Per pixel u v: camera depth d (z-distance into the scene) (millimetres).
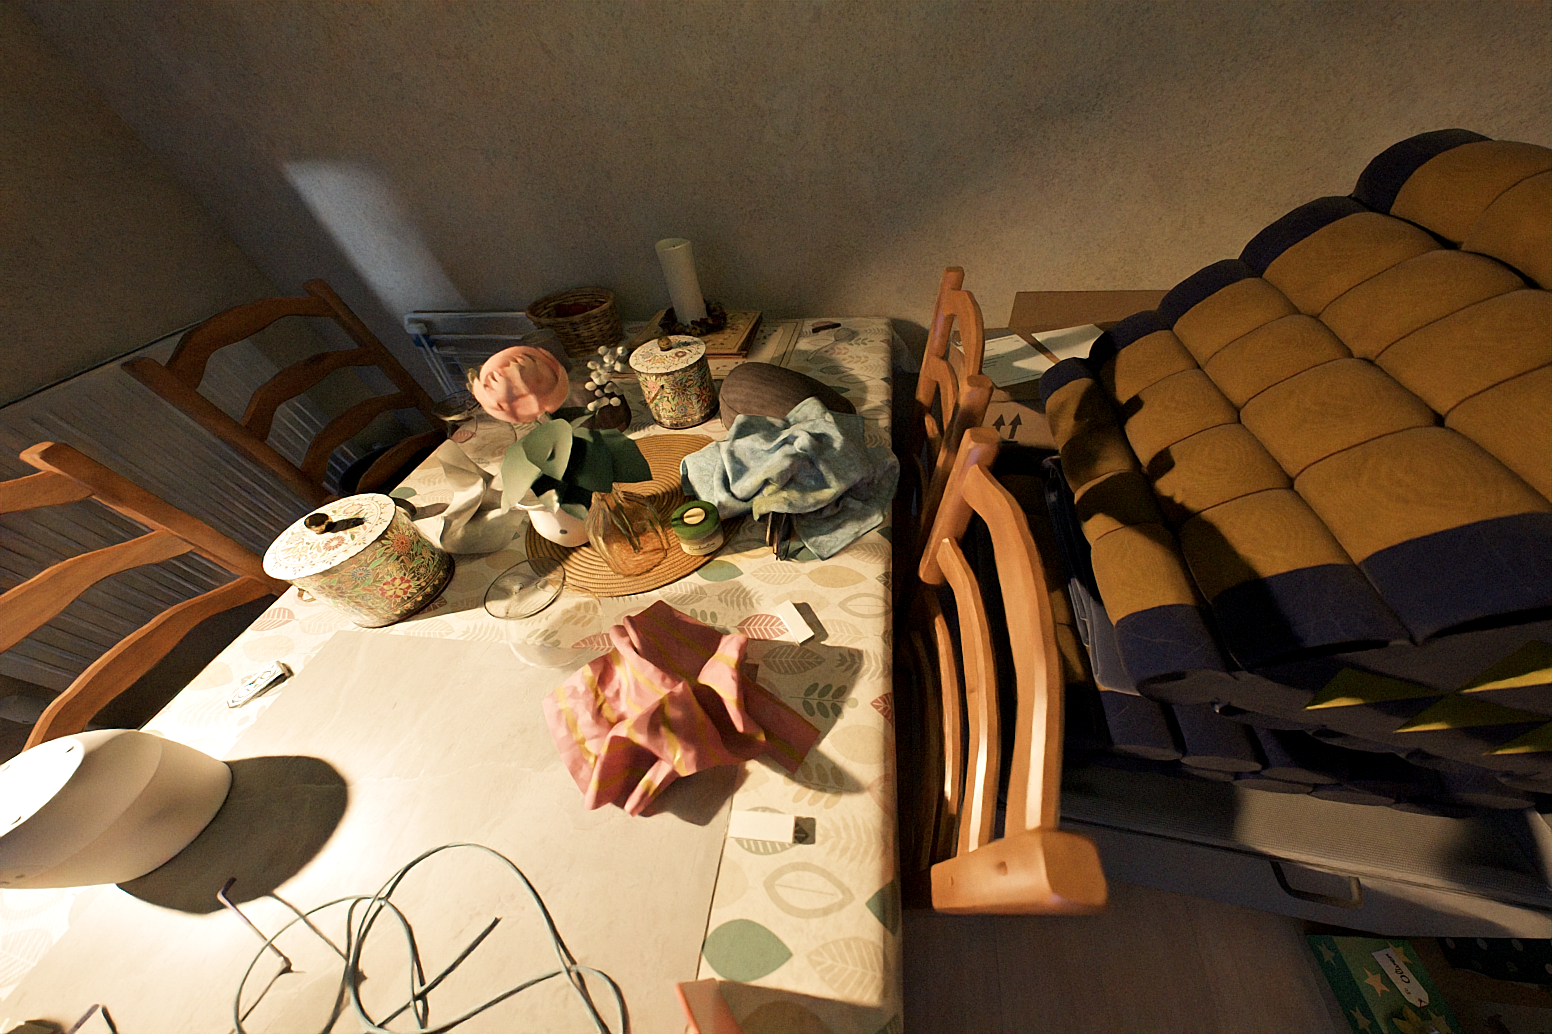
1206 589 444
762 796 459
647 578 652
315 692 574
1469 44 737
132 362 782
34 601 603
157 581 1224
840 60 870
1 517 1003
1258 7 744
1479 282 404
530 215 1175
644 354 848
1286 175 886
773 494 662
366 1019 371
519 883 425
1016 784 298
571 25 896
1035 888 232
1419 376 401
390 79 1010
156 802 436
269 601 1509
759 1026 352
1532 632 308
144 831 430
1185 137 870
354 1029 368
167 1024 378
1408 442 379
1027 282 1100
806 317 1255
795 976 369
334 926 414
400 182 1168
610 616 618
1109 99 849
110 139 1150
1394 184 513
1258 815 588
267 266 1419
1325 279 507
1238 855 626
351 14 939
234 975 396
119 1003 389
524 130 1039
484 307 1399
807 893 403
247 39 999
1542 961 740
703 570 660
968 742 884
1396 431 397
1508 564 304
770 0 828
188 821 459
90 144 1122
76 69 1096
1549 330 351
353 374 1697
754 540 691
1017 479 884
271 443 1430
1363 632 342
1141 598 473
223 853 460
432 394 1714
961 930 939
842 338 1108
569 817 458
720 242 1148
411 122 1065
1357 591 356
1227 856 640
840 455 684
